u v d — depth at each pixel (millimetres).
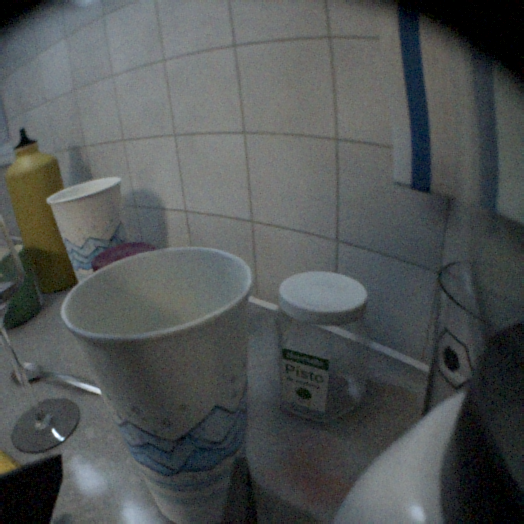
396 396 340
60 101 447
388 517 107
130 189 488
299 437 319
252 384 368
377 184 281
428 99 166
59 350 445
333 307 265
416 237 289
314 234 359
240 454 242
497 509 67
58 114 470
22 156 425
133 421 196
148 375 169
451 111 163
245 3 213
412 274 313
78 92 414
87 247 426
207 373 177
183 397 181
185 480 228
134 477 307
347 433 317
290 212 360
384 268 330
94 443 336
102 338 155
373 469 141
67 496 300
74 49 356
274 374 375
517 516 61
